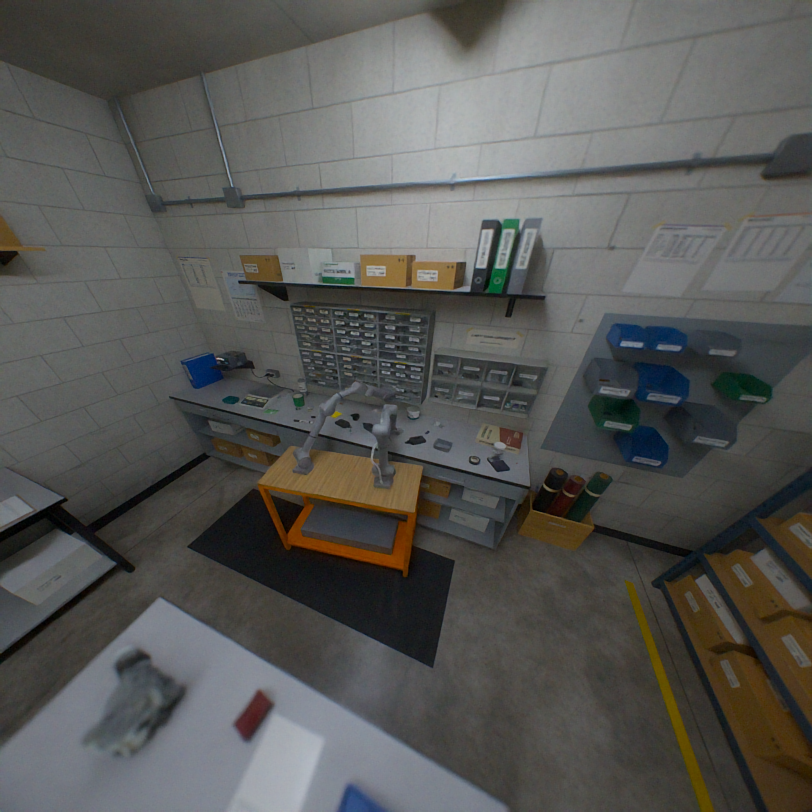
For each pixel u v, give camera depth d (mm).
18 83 1309
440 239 1362
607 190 1066
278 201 1545
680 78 874
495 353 1579
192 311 2289
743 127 882
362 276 1385
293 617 1557
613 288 1225
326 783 618
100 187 1636
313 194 1459
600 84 936
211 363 2421
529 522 1924
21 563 1494
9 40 1134
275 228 1640
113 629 1501
